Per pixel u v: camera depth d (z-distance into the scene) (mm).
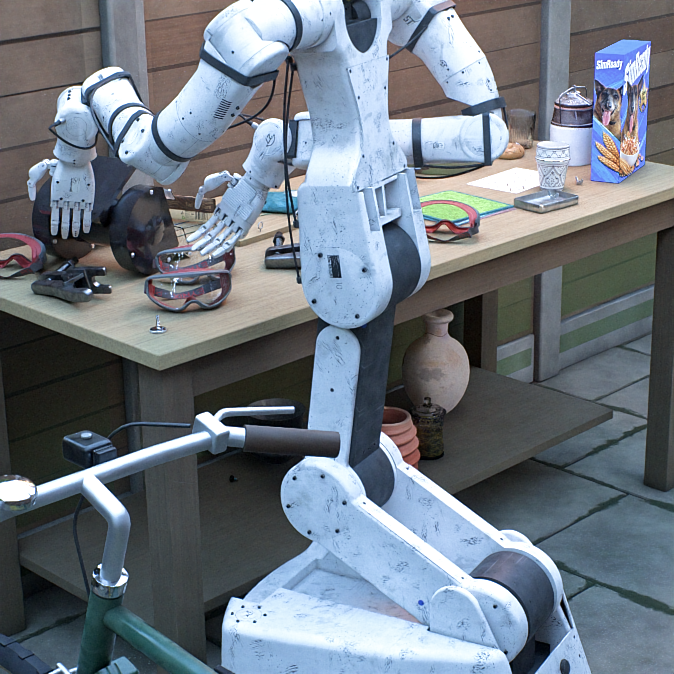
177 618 2967
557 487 4187
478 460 3906
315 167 2640
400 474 2926
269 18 2412
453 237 3361
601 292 5075
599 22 4741
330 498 2812
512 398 4286
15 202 3407
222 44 2422
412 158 2810
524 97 4568
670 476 4144
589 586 3677
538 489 4178
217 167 3794
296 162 2831
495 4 4383
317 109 2634
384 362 2824
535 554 2842
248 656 2789
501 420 4143
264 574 3373
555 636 2922
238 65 2419
